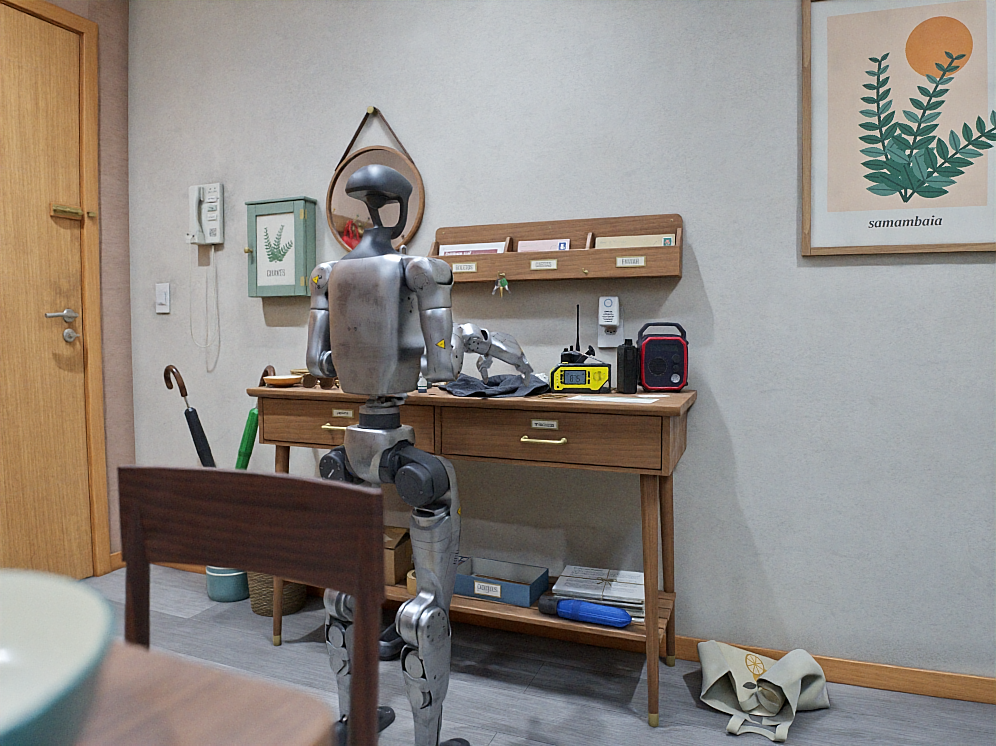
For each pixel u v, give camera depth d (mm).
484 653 2003
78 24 2438
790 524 1834
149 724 372
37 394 2361
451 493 1403
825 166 1744
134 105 2664
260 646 2034
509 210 2091
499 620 2163
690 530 1936
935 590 1706
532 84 2042
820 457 1797
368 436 1400
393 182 1390
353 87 2277
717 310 1878
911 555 1724
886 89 1679
